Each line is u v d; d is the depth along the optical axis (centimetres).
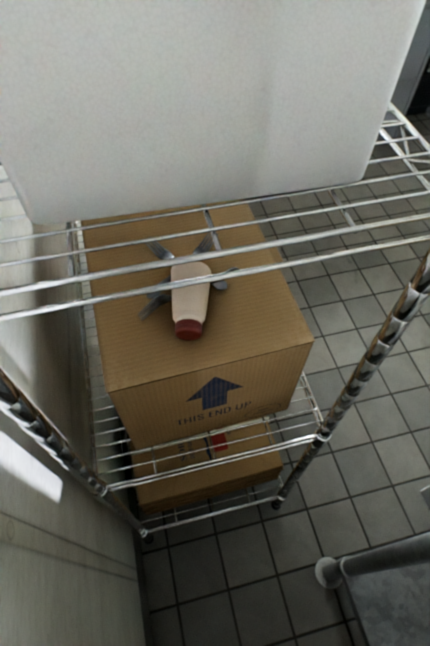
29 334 60.9
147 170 29.2
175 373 56.8
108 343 59.5
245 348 59.2
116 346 59.2
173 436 75.8
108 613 74.2
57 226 99.3
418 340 173.4
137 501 137.9
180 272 59.8
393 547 77.6
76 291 107.5
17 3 20.2
